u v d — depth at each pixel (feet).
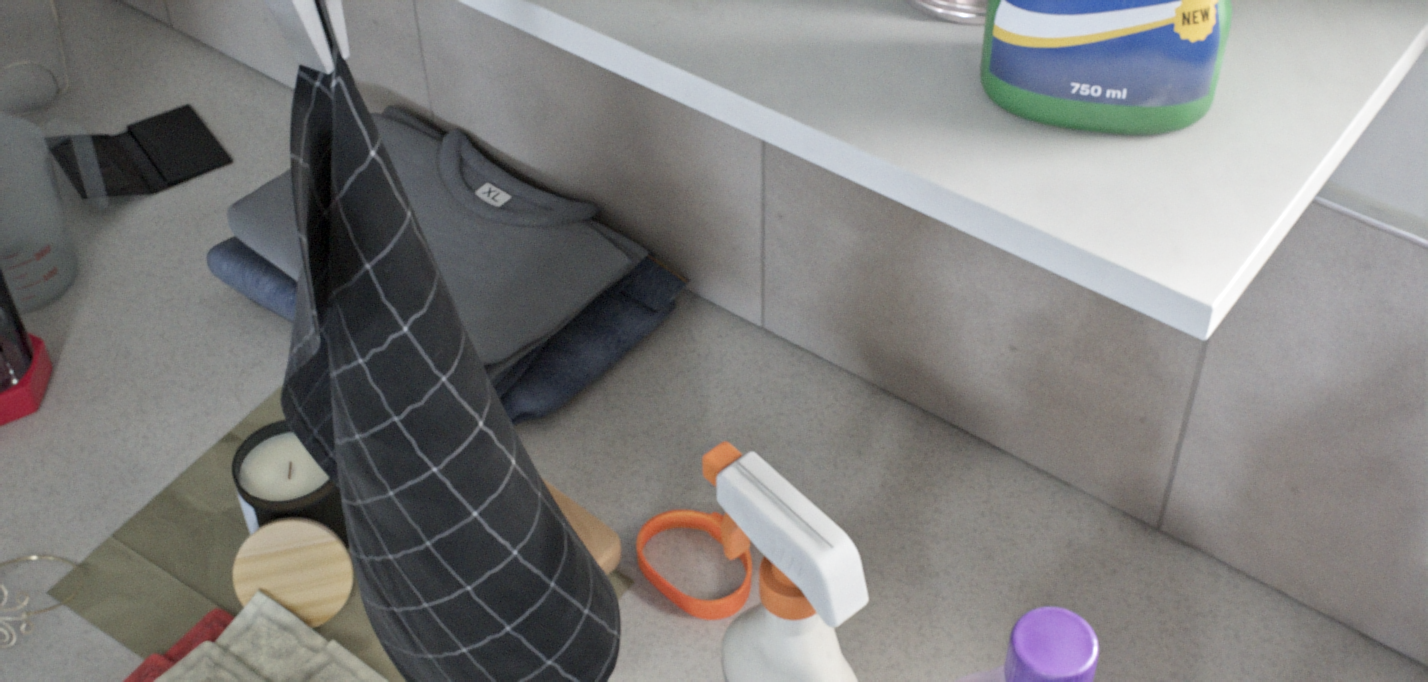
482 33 4.161
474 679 3.140
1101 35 2.303
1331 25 2.578
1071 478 3.826
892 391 4.024
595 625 3.126
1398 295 3.026
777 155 3.784
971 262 3.617
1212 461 3.534
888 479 3.870
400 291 2.646
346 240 2.610
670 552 3.748
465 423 2.804
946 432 3.959
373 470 2.885
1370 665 3.523
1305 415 3.313
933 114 2.459
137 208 4.523
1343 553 3.465
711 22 2.613
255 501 3.579
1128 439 3.645
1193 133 2.420
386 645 3.368
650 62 2.566
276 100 4.811
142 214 4.507
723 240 4.070
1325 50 2.538
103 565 3.751
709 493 3.854
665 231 4.185
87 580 3.725
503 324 3.912
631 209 4.215
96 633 3.637
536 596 3.014
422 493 2.871
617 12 2.635
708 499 3.843
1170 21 2.281
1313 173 2.360
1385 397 3.173
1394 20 2.583
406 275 2.638
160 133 4.698
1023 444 3.856
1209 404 3.447
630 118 4.012
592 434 3.976
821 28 2.598
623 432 3.978
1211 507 3.614
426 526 2.917
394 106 4.575
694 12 2.631
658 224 4.185
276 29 4.702
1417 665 3.521
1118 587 3.663
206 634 3.610
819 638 2.969
